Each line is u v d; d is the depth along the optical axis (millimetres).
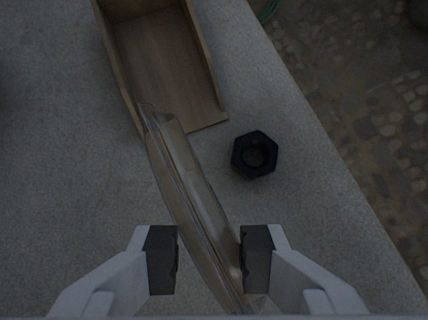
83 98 354
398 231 1080
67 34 369
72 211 332
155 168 115
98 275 74
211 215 106
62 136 347
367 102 1166
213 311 309
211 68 314
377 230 317
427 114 1150
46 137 347
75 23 371
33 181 339
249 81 351
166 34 358
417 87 1170
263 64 354
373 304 305
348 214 321
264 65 353
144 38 358
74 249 324
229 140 339
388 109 1159
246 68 354
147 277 89
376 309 304
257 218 324
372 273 310
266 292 92
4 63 365
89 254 323
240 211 325
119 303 79
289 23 1234
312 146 335
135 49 356
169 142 122
